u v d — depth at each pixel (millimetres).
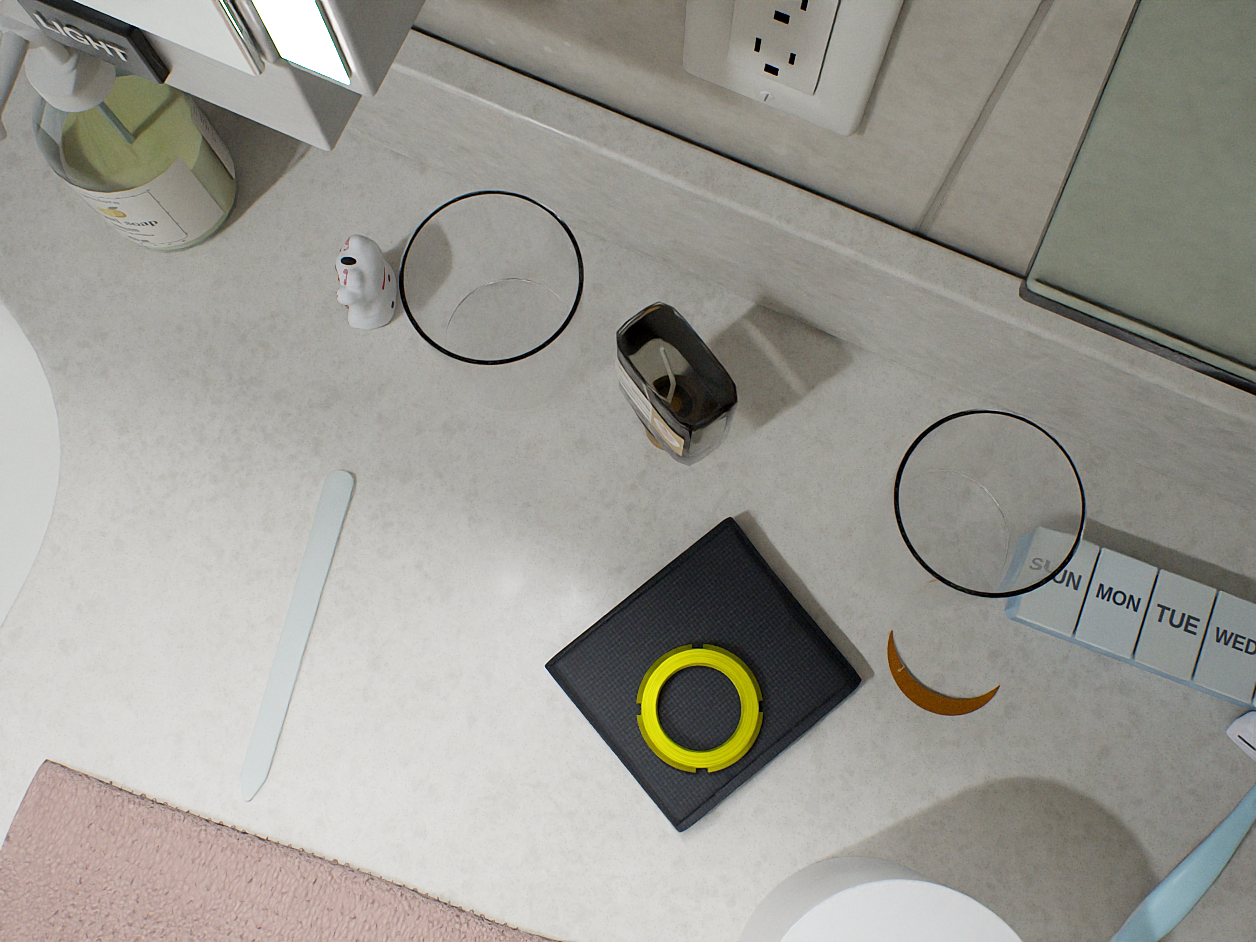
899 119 466
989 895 576
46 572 608
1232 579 604
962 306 533
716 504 613
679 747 568
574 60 529
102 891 569
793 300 606
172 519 613
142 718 594
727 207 540
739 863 580
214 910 566
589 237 641
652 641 586
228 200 635
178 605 605
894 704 594
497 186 632
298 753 590
